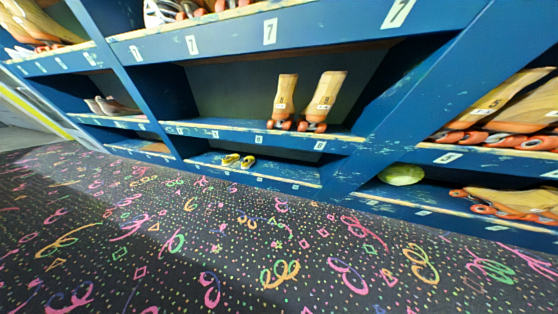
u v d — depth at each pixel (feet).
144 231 1.983
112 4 1.444
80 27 2.511
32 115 5.094
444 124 1.070
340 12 0.830
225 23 1.046
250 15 0.968
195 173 3.507
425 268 1.570
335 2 0.808
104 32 1.453
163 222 2.128
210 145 4.014
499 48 0.742
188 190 2.868
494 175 2.125
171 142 2.702
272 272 1.525
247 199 2.623
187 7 1.140
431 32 0.780
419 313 1.239
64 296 1.331
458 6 0.695
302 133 1.567
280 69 1.984
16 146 5.350
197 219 2.184
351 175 1.794
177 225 2.080
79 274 1.497
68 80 3.203
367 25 0.834
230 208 2.407
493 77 0.821
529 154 1.046
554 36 0.668
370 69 1.675
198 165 3.092
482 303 1.303
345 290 1.385
